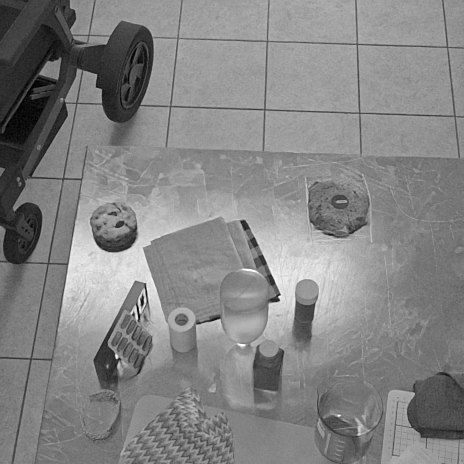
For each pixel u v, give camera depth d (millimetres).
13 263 2689
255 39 3236
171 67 3166
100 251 1705
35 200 2871
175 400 1520
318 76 3144
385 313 1635
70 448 1504
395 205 1759
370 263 1691
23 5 2811
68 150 2977
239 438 1508
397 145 2985
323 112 3061
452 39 3236
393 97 3094
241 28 3265
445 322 1626
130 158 1819
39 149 2599
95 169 1805
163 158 1819
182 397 1529
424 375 1572
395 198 1768
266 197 1769
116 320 1561
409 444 1504
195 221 1740
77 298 1652
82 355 1592
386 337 1610
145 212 1751
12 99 2451
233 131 3016
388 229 1730
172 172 1801
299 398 1550
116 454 1498
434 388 1543
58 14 2472
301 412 1537
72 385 1563
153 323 1625
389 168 1806
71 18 2795
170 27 3267
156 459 1486
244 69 3161
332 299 1651
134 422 1523
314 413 1536
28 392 2529
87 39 3239
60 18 2490
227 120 3041
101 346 1535
